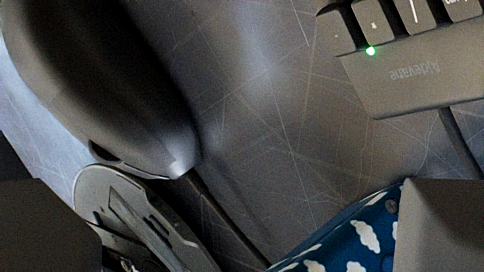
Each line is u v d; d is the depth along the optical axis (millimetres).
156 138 475
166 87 478
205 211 521
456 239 97
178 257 537
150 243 552
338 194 438
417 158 393
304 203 458
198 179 496
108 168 543
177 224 517
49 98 482
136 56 478
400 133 393
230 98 459
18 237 91
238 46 437
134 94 473
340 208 441
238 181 487
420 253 110
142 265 571
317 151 434
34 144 624
